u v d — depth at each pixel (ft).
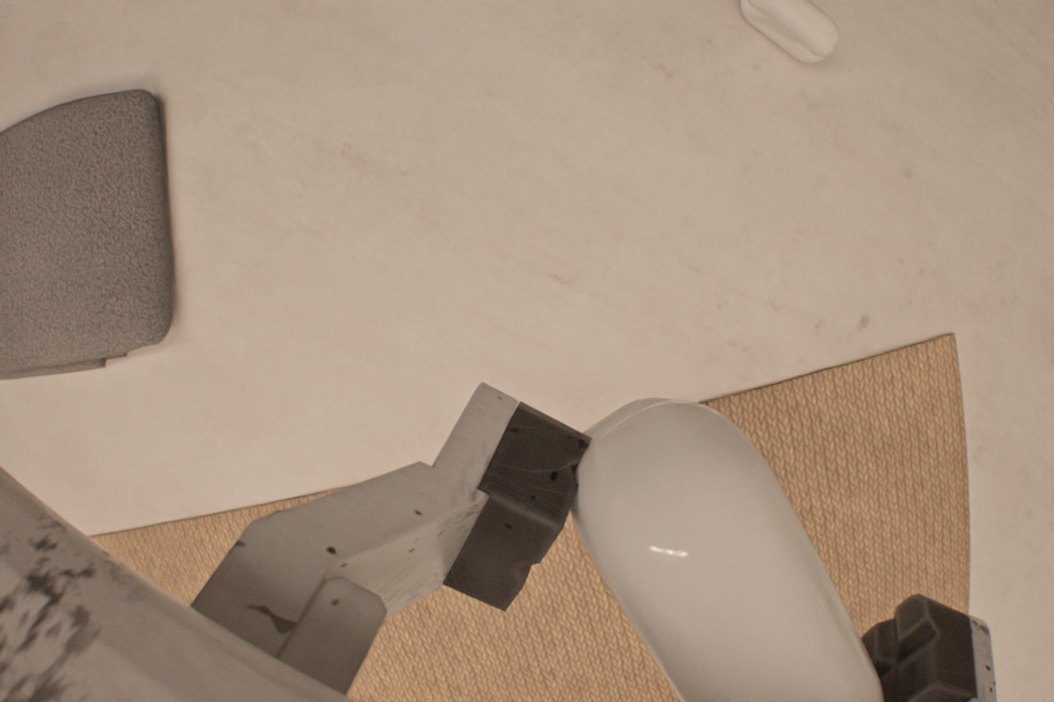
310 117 1.272
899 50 1.165
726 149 1.231
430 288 1.312
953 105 1.174
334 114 1.269
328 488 1.395
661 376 1.310
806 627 0.219
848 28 1.168
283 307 1.338
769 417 1.295
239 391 1.375
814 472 1.306
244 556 0.180
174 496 1.429
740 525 0.220
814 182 1.228
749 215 1.248
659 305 1.288
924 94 1.176
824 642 0.220
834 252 1.247
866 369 1.265
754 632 0.218
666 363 1.305
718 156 1.234
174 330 1.364
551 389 1.328
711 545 0.220
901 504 1.305
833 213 1.235
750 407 1.294
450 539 0.239
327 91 1.262
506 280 1.300
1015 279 1.221
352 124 1.270
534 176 1.265
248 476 1.405
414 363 1.338
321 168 1.288
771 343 1.285
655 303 1.288
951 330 1.252
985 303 1.236
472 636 1.415
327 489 1.396
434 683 1.444
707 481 0.225
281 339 1.350
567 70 1.227
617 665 1.405
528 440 0.261
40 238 1.184
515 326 1.313
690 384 1.309
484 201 1.279
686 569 0.220
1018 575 1.327
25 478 1.465
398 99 1.256
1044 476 1.284
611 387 1.320
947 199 1.209
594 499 0.241
